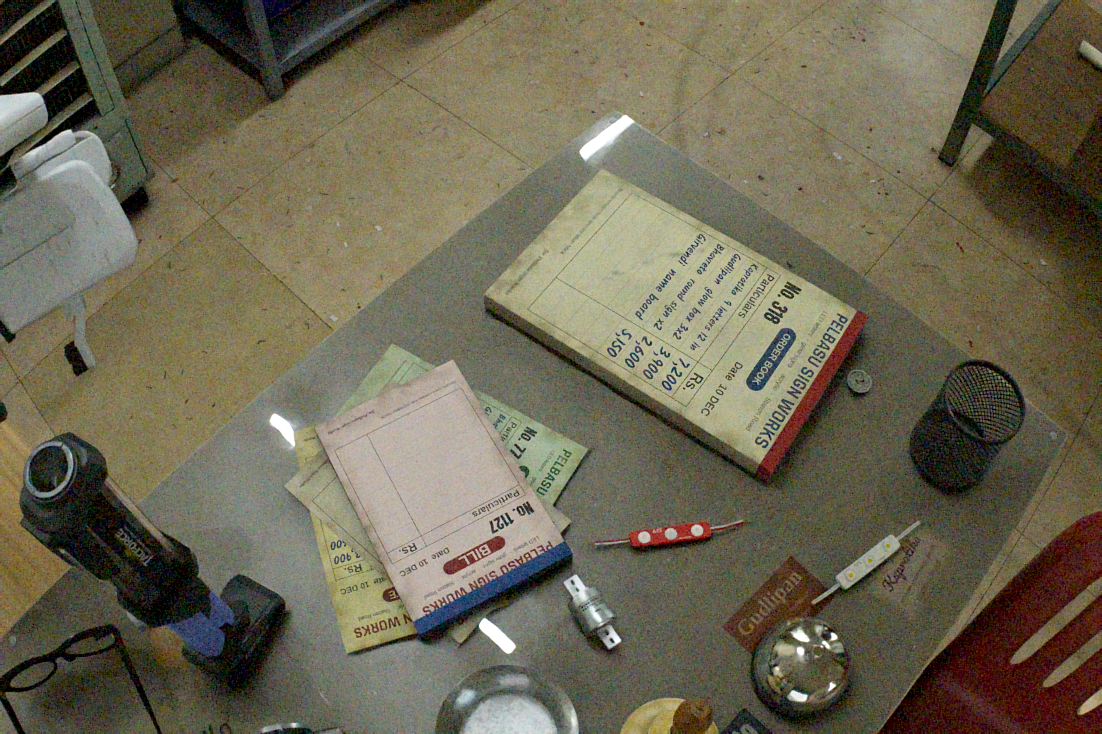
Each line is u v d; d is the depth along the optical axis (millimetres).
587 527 816
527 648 761
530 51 2384
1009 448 853
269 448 852
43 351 1916
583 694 742
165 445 1803
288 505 824
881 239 2074
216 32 2312
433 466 824
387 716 730
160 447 1800
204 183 2158
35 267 481
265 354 1912
